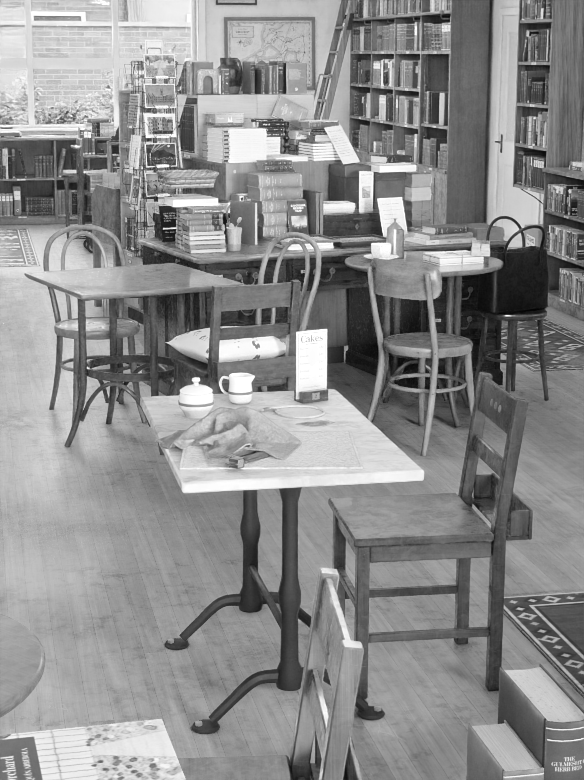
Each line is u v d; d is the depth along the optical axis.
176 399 4.497
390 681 4.271
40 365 8.573
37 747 1.681
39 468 6.446
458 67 12.664
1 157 15.398
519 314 7.566
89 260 12.927
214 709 4.084
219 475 3.688
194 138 8.731
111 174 10.103
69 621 4.712
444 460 6.601
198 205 7.505
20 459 6.588
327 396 4.488
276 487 3.675
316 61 16.323
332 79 15.480
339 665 2.363
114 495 6.057
